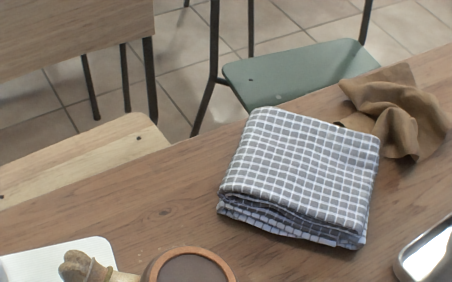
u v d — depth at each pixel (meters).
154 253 0.629
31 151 1.661
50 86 1.861
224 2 2.303
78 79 1.897
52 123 1.748
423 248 0.665
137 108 1.831
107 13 0.991
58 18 0.943
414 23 2.367
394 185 0.735
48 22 0.936
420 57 0.938
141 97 1.868
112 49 2.024
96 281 0.521
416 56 0.938
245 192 0.617
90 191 0.677
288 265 0.636
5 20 0.883
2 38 0.897
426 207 0.714
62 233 0.632
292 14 2.296
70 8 0.946
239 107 1.884
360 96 0.801
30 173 1.046
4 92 1.820
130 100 1.853
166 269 0.508
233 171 0.638
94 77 1.912
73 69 1.930
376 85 0.791
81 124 1.758
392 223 0.691
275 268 0.632
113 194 0.678
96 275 0.520
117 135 1.136
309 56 1.378
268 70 1.324
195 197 0.688
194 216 0.669
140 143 1.128
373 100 0.808
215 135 0.762
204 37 2.125
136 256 0.623
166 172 0.710
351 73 1.351
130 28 1.035
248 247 0.647
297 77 1.318
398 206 0.711
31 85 1.855
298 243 0.658
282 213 0.627
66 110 1.794
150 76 1.128
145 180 0.698
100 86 1.884
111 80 1.910
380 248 0.664
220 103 1.888
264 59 1.350
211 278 0.513
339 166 0.664
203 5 2.272
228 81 1.287
